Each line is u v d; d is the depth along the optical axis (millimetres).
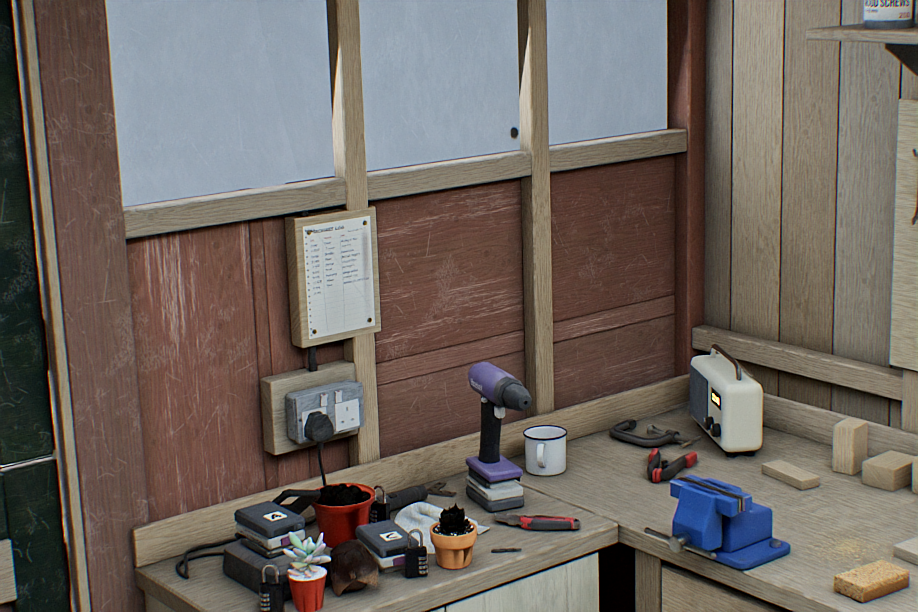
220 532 2829
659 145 3384
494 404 2928
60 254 2560
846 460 3079
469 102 3144
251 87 2830
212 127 2794
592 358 3418
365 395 3001
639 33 3402
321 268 2887
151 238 2709
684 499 2674
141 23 2676
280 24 2845
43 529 2658
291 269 2874
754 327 3447
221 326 2826
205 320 2803
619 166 3370
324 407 2897
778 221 3340
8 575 2633
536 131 3155
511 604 2751
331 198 2881
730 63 3368
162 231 2678
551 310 3264
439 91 3094
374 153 3022
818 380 3329
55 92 2508
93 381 2635
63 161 2536
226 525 2834
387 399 3086
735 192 3422
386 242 3020
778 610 2641
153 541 2746
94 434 2653
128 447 2697
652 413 3482
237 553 2659
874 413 3226
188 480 2838
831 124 3185
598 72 3346
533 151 3159
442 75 3092
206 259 2783
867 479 3018
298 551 2505
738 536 2682
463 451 3156
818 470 3111
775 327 3399
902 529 2799
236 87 2810
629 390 3440
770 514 2726
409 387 3115
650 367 3536
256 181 2869
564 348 3360
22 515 2629
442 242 3105
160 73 2713
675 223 3508
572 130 3328
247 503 2855
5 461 2594
